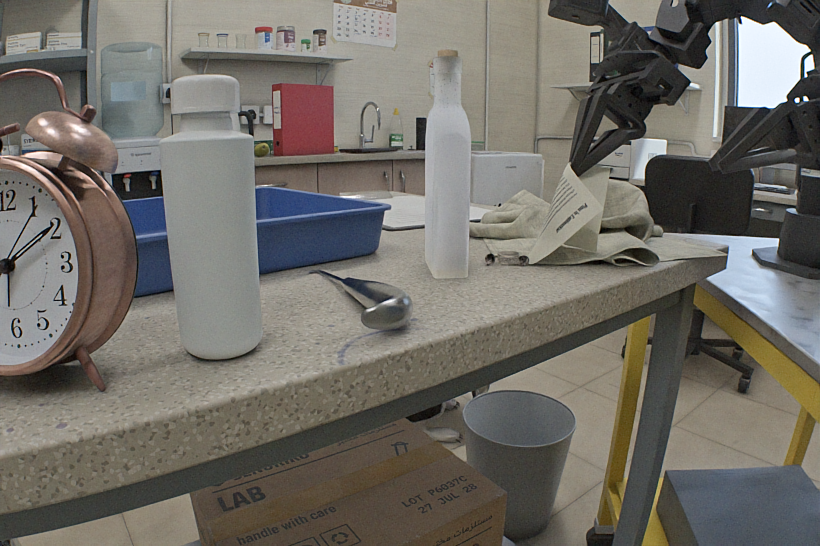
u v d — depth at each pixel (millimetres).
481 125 3483
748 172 1572
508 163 2803
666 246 568
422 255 524
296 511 693
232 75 2422
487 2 3286
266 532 648
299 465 802
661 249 552
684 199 1766
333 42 2709
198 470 268
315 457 825
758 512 774
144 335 308
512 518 1151
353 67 2816
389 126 3040
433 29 3087
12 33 1740
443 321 339
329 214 467
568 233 460
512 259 485
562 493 1347
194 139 239
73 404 219
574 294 396
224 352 270
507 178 2821
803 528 706
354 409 282
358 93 2870
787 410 1677
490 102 3493
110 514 239
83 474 197
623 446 1037
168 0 2131
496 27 3394
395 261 500
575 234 493
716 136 2820
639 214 539
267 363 274
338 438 324
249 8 2391
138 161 1915
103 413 214
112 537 1110
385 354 289
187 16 2219
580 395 1896
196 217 249
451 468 800
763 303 529
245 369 266
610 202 628
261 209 716
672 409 648
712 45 2675
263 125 2576
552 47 3579
